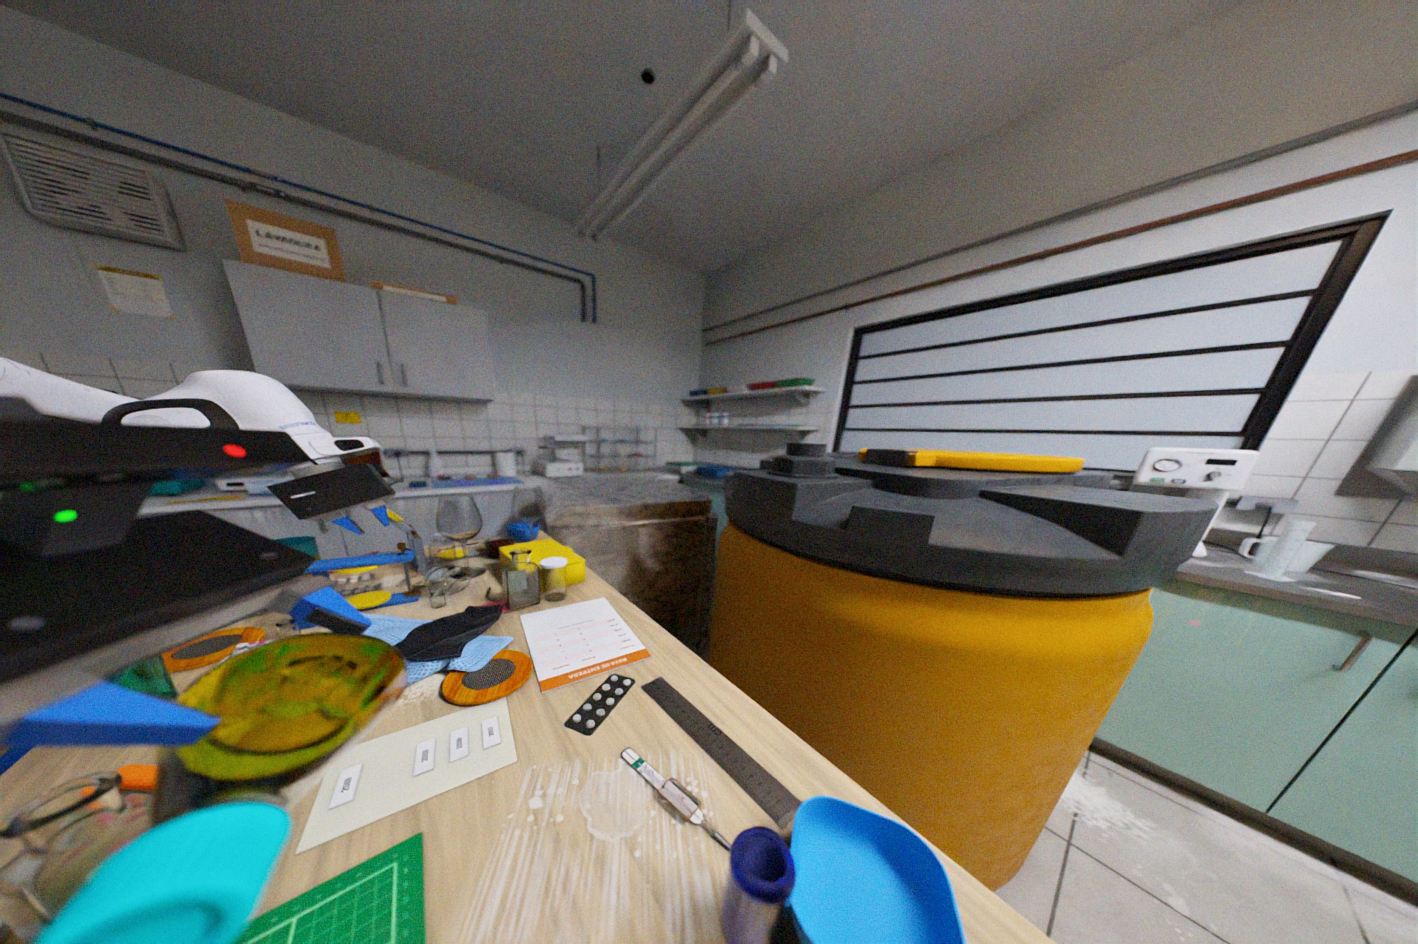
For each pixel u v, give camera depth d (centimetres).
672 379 304.8
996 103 138.7
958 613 57.9
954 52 120.9
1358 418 100.7
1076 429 148.9
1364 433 100.3
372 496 55.0
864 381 213.8
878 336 204.3
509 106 146.6
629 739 36.9
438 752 34.7
